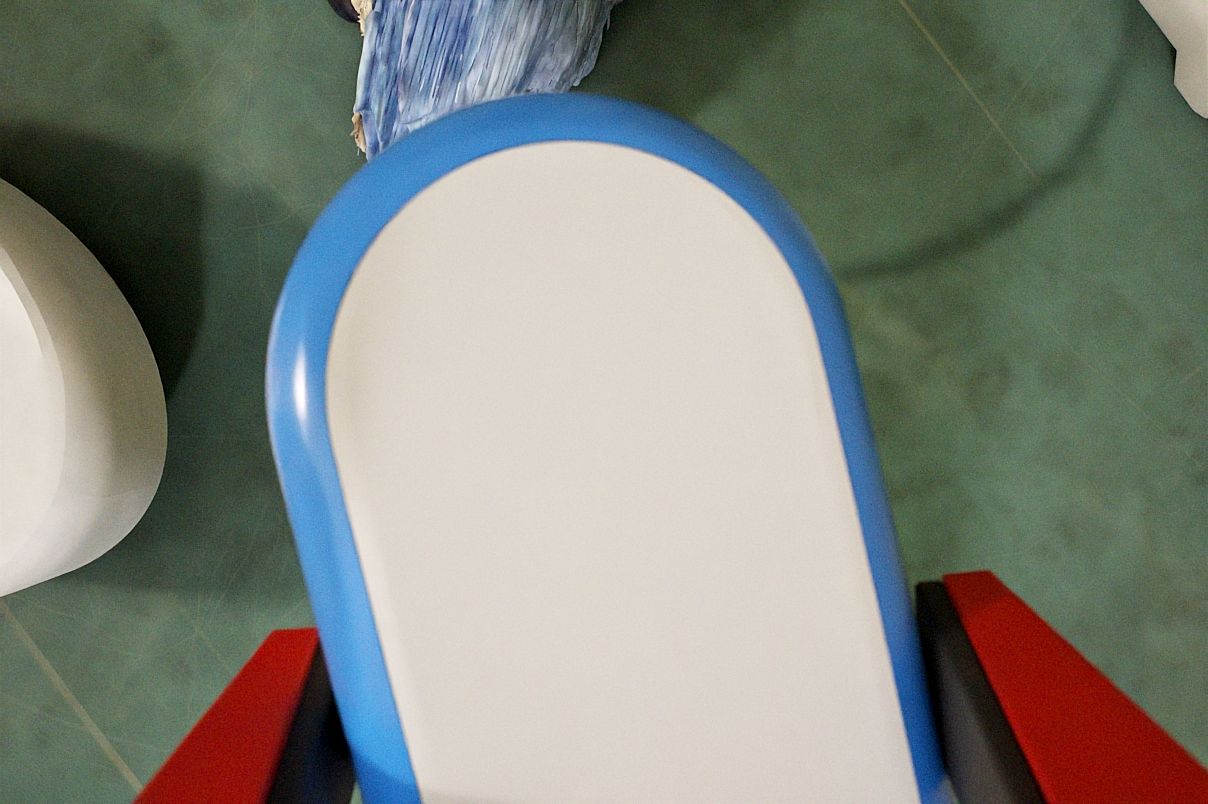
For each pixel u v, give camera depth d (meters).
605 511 0.096
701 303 0.097
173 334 0.191
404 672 0.093
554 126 0.097
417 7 0.167
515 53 0.170
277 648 0.107
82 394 0.159
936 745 0.101
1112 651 0.187
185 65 0.189
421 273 0.094
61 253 0.172
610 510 0.096
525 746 0.095
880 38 0.184
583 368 0.096
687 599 0.096
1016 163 0.184
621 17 0.185
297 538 0.096
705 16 0.185
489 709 0.094
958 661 0.098
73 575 0.193
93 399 0.159
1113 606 0.186
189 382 0.191
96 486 0.159
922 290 0.185
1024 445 0.186
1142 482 0.185
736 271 0.098
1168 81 0.182
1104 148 0.183
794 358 0.098
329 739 0.100
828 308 0.099
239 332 0.190
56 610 0.194
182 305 0.190
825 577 0.098
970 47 0.183
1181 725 0.187
